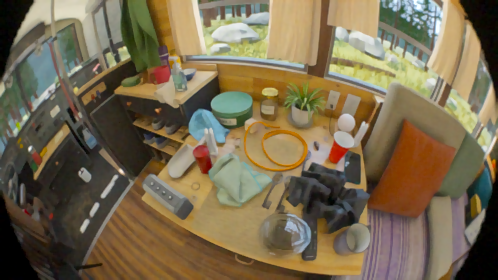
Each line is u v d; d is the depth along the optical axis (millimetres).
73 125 1041
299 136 637
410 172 347
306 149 574
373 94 554
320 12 420
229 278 660
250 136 648
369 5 305
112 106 825
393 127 417
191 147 569
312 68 617
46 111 620
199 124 671
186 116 673
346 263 278
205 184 496
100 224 780
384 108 449
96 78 650
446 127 264
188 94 637
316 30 470
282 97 780
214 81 811
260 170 528
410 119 366
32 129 435
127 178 1148
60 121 845
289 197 452
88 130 1385
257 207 433
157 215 938
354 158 532
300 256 321
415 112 343
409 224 380
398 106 378
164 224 894
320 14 426
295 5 435
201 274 668
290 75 684
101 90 715
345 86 604
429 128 324
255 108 798
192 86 676
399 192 381
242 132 672
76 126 1086
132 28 636
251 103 681
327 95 673
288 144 610
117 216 873
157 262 684
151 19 639
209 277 658
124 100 821
